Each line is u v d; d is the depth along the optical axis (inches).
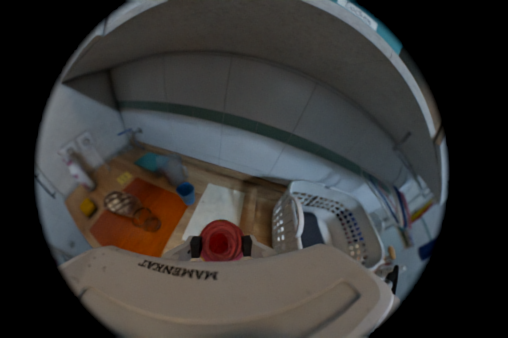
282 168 19.84
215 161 22.32
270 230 16.46
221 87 12.25
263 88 11.48
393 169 12.15
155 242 11.00
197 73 11.17
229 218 16.58
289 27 2.67
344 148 13.84
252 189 22.38
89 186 10.53
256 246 3.44
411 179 10.74
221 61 9.85
